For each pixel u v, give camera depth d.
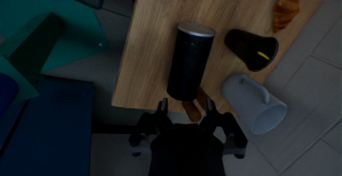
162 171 0.140
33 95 0.528
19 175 0.611
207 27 0.478
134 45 0.471
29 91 0.517
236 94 0.595
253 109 0.527
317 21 0.605
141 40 0.469
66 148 0.757
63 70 1.164
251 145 0.775
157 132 1.692
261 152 0.730
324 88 0.565
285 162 0.643
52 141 0.759
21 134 0.734
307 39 0.626
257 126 0.598
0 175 0.591
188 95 0.507
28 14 0.926
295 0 0.501
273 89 0.716
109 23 1.087
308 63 0.615
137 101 0.586
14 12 0.903
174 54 0.470
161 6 0.435
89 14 1.014
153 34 0.470
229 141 0.201
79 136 0.830
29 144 0.712
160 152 0.162
